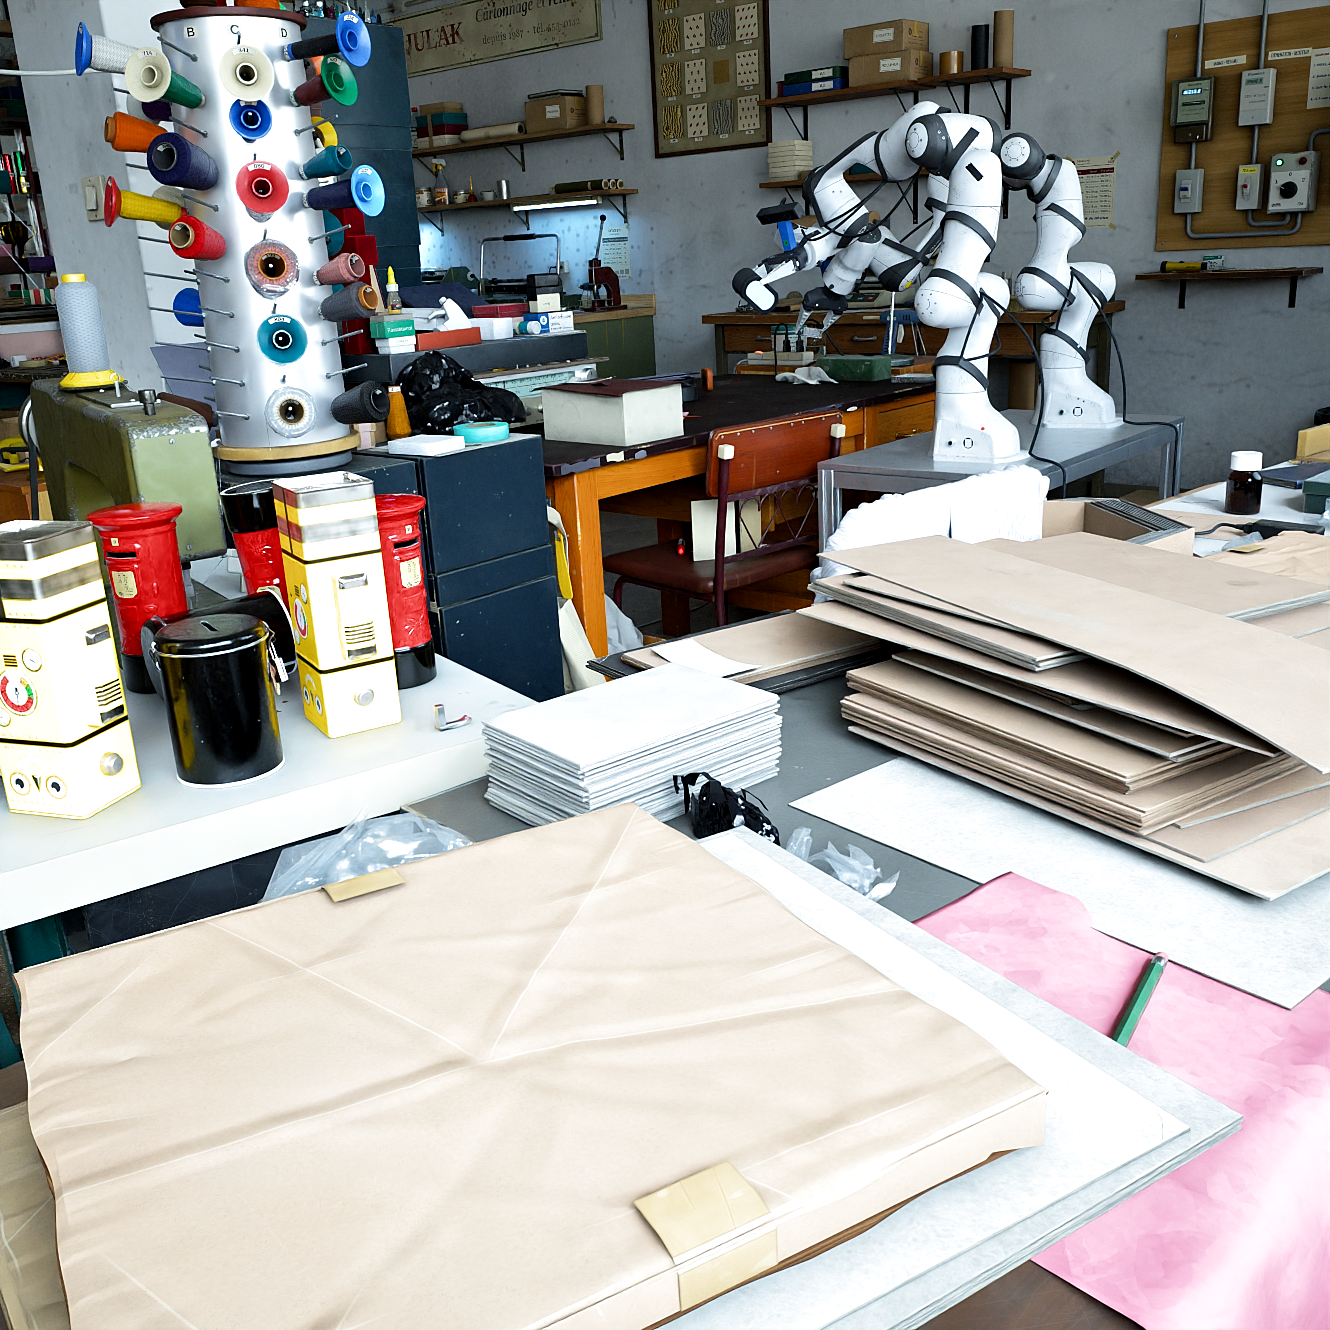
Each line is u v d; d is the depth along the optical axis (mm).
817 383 3657
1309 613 1040
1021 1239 454
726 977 576
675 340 6986
